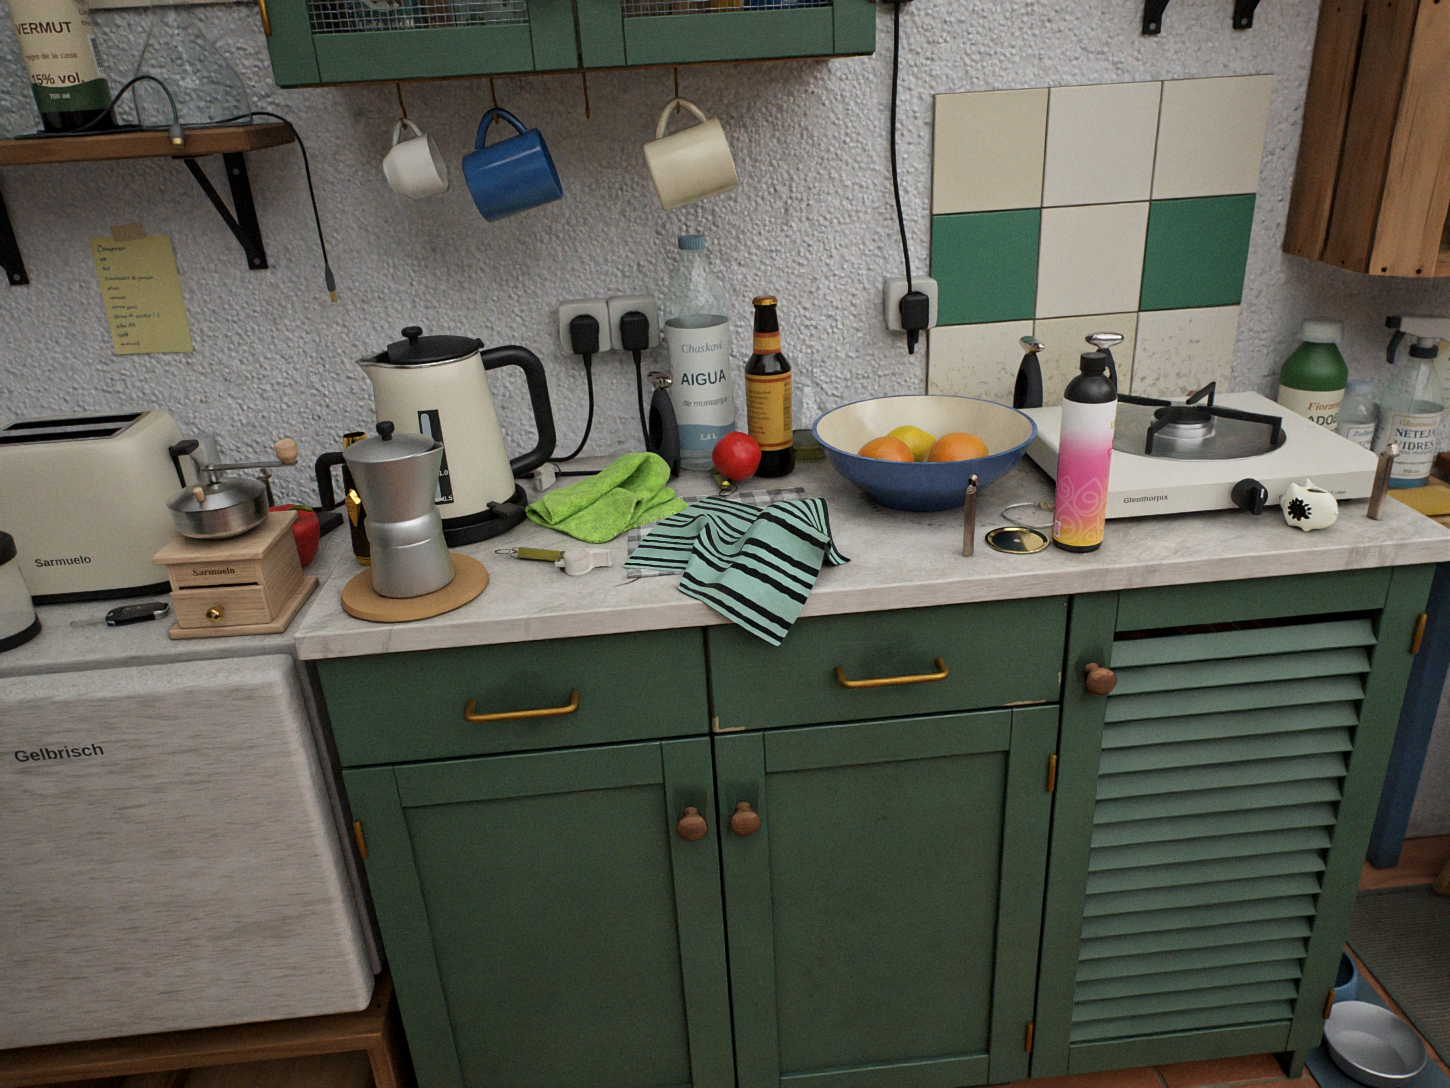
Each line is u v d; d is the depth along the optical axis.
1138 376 1.529
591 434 1.506
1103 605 1.142
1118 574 1.112
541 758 1.160
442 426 1.206
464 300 1.417
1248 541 1.143
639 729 1.156
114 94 1.285
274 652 1.142
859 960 1.330
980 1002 1.377
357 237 1.374
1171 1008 1.402
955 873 1.286
